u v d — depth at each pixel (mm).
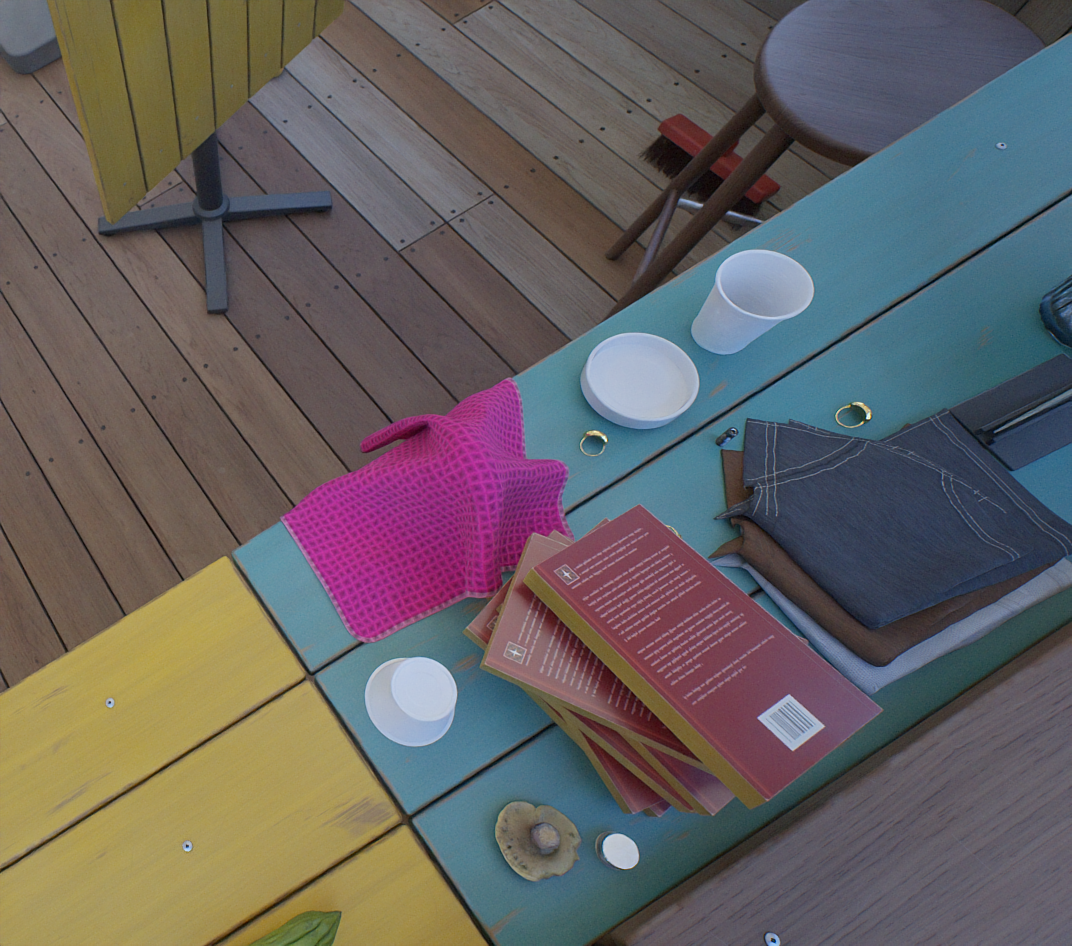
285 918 648
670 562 586
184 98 1545
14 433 1960
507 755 670
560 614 581
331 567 749
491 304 1866
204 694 729
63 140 2323
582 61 2099
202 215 2045
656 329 790
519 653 595
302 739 699
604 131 2001
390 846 655
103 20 1265
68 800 714
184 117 1584
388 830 680
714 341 755
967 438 694
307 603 745
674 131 1837
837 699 520
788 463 705
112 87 1378
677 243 1357
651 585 575
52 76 2438
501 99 2097
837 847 562
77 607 1754
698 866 612
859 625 634
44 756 733
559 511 735
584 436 752
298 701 712
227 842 677
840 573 645
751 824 617
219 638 747
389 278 1944
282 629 743
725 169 1774
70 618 1747
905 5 1133
